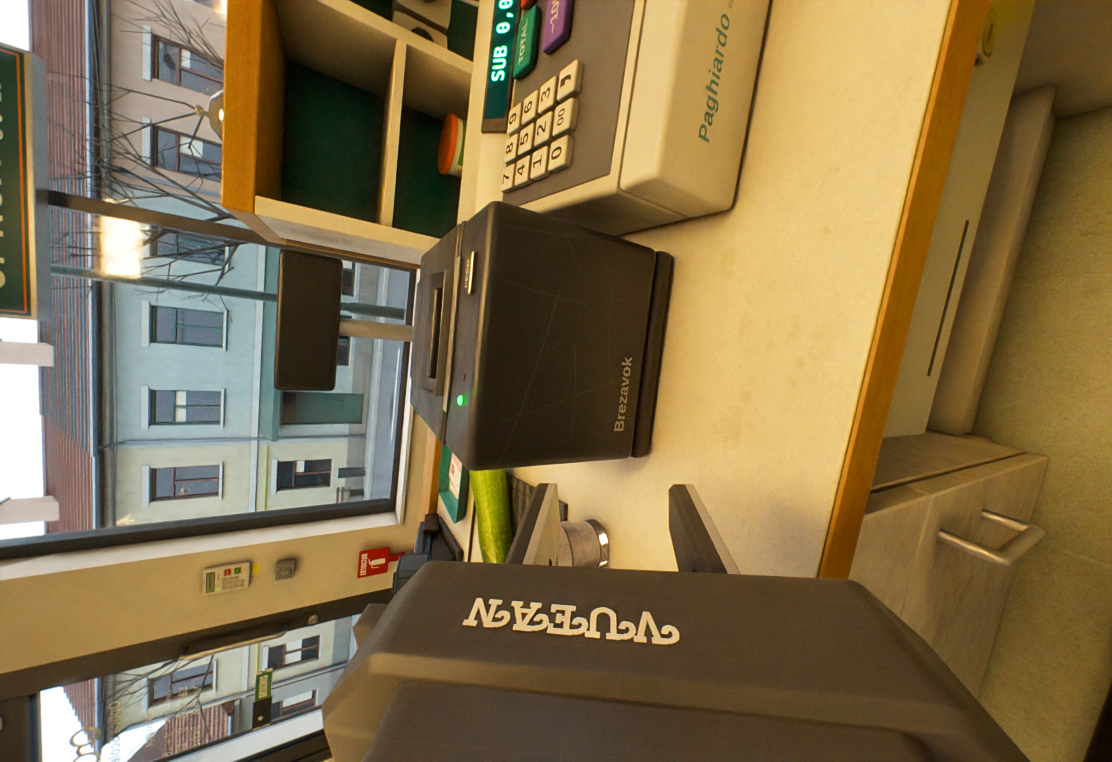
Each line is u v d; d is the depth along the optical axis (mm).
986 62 181
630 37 200
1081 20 413
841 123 168
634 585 74
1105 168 528
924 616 313
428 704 58
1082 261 540
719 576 74
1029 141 516
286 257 478
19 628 1385
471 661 62
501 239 185
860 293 158
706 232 227
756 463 192
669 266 244
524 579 78
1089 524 522
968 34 146
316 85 556
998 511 394
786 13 192
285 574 1751
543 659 61
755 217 200
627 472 276
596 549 282
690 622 65
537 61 272
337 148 581
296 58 529
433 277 264
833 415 164
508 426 198
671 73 174
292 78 541
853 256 161
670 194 199
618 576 76
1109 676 502
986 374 611
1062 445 545
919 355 207
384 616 81
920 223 153
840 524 164
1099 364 523
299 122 553
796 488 175
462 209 355
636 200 216
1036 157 517
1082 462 530
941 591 328
